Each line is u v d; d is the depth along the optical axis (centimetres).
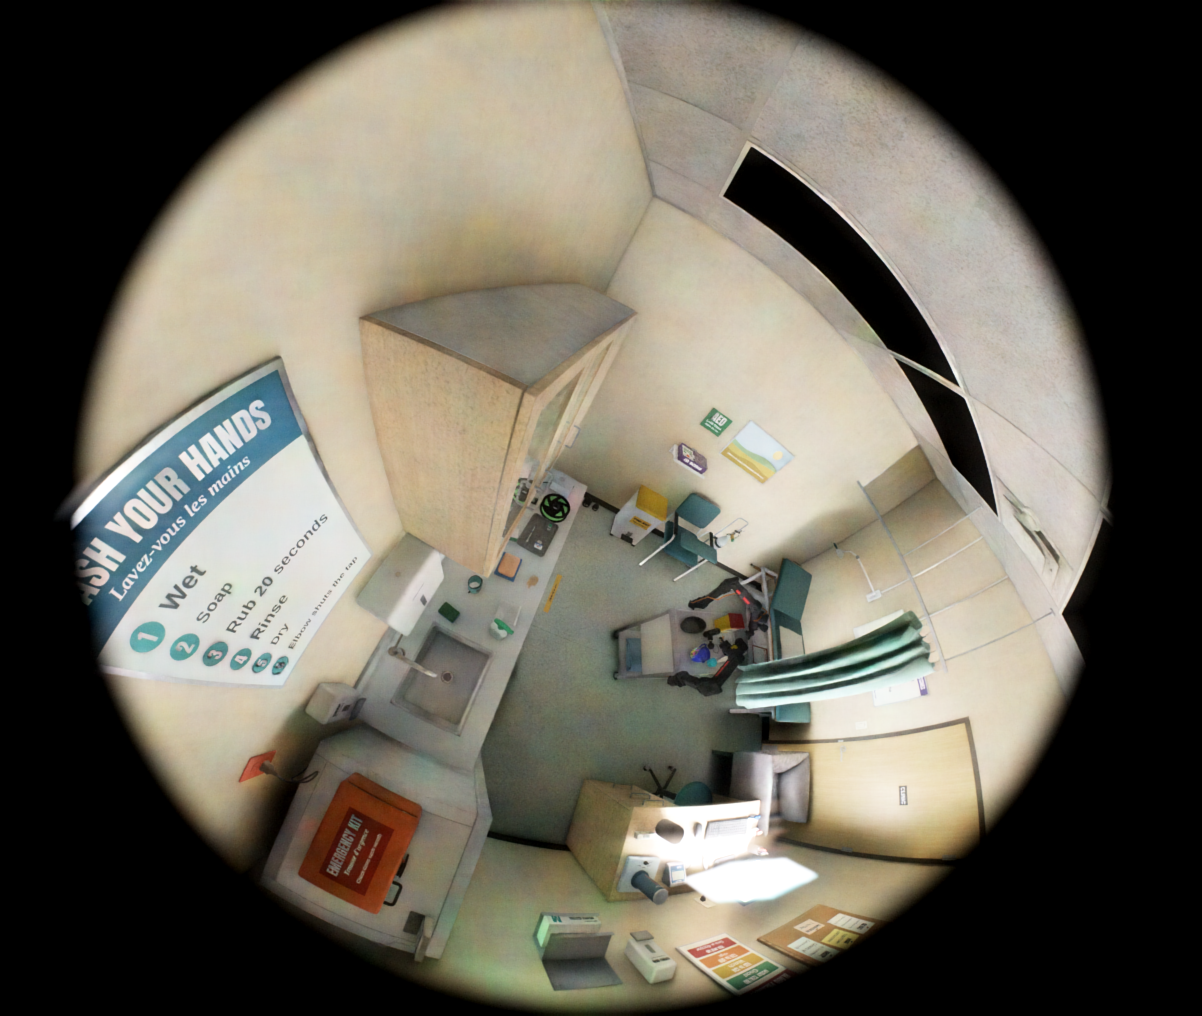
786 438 199.7
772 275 122.8
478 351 33.3
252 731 21.9
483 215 35.3
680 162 57.8
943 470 124.4
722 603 311.8
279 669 30.9
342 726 65.3
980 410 40.8
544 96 19.4
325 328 23.5
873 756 103.0
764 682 188.5
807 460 205.8
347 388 33.3
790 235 65.7
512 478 44.8
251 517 21.9
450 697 103.0
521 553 151.4
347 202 14.4
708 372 185.4
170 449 8.8
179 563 11.2
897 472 174.1
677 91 22.6
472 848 40.2
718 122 28.0
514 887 54.2
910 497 181.5
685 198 91.8
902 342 64.8
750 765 145.9
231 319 11.0
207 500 14.5
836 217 37.2
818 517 243.1
